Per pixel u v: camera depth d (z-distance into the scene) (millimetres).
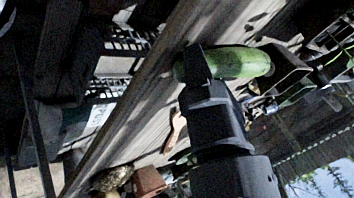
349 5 290
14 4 332
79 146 1695
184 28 266
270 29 353
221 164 223
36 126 892
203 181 228
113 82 1107
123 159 587
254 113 786
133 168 637
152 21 974
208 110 248
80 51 870
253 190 211
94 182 595
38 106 1065
